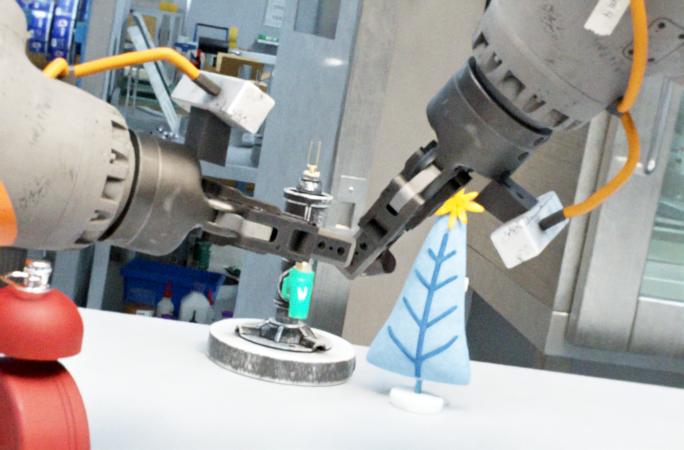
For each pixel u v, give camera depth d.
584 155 1.646
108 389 1.141
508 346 2.334
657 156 1.570
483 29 0.838
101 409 1.083
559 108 0.823
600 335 1.652
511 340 2.333
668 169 4.943
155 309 3.661
